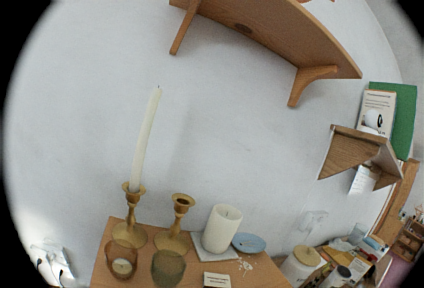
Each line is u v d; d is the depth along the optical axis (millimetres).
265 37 301
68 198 270
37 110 196
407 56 552
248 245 400
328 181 562
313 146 477
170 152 339
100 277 157
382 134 411
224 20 281
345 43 438
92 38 215
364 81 527
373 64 542
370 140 340
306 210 557
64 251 272
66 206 269
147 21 249
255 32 294
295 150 453
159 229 359
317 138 476
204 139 357
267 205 470
